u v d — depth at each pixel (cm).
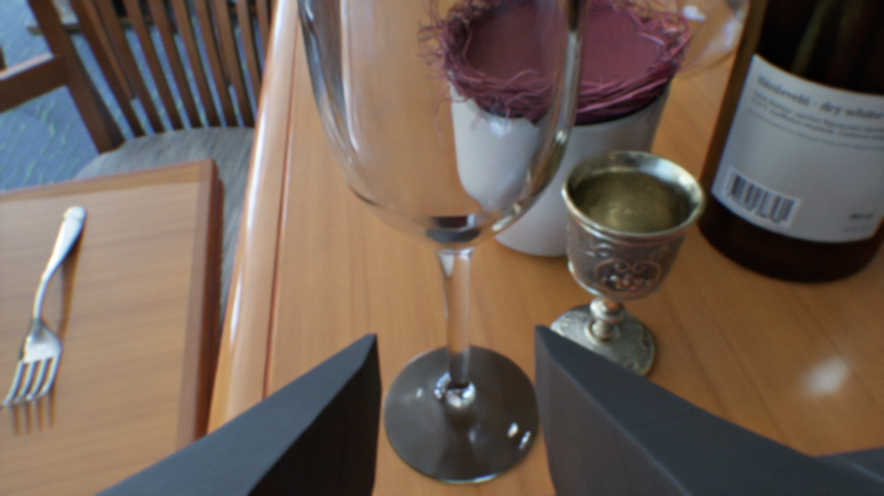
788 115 23.1
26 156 192.8
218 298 47.7
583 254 20.5
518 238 28.1
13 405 37.0
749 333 25.7
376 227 31.3
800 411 23.0
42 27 95.2
